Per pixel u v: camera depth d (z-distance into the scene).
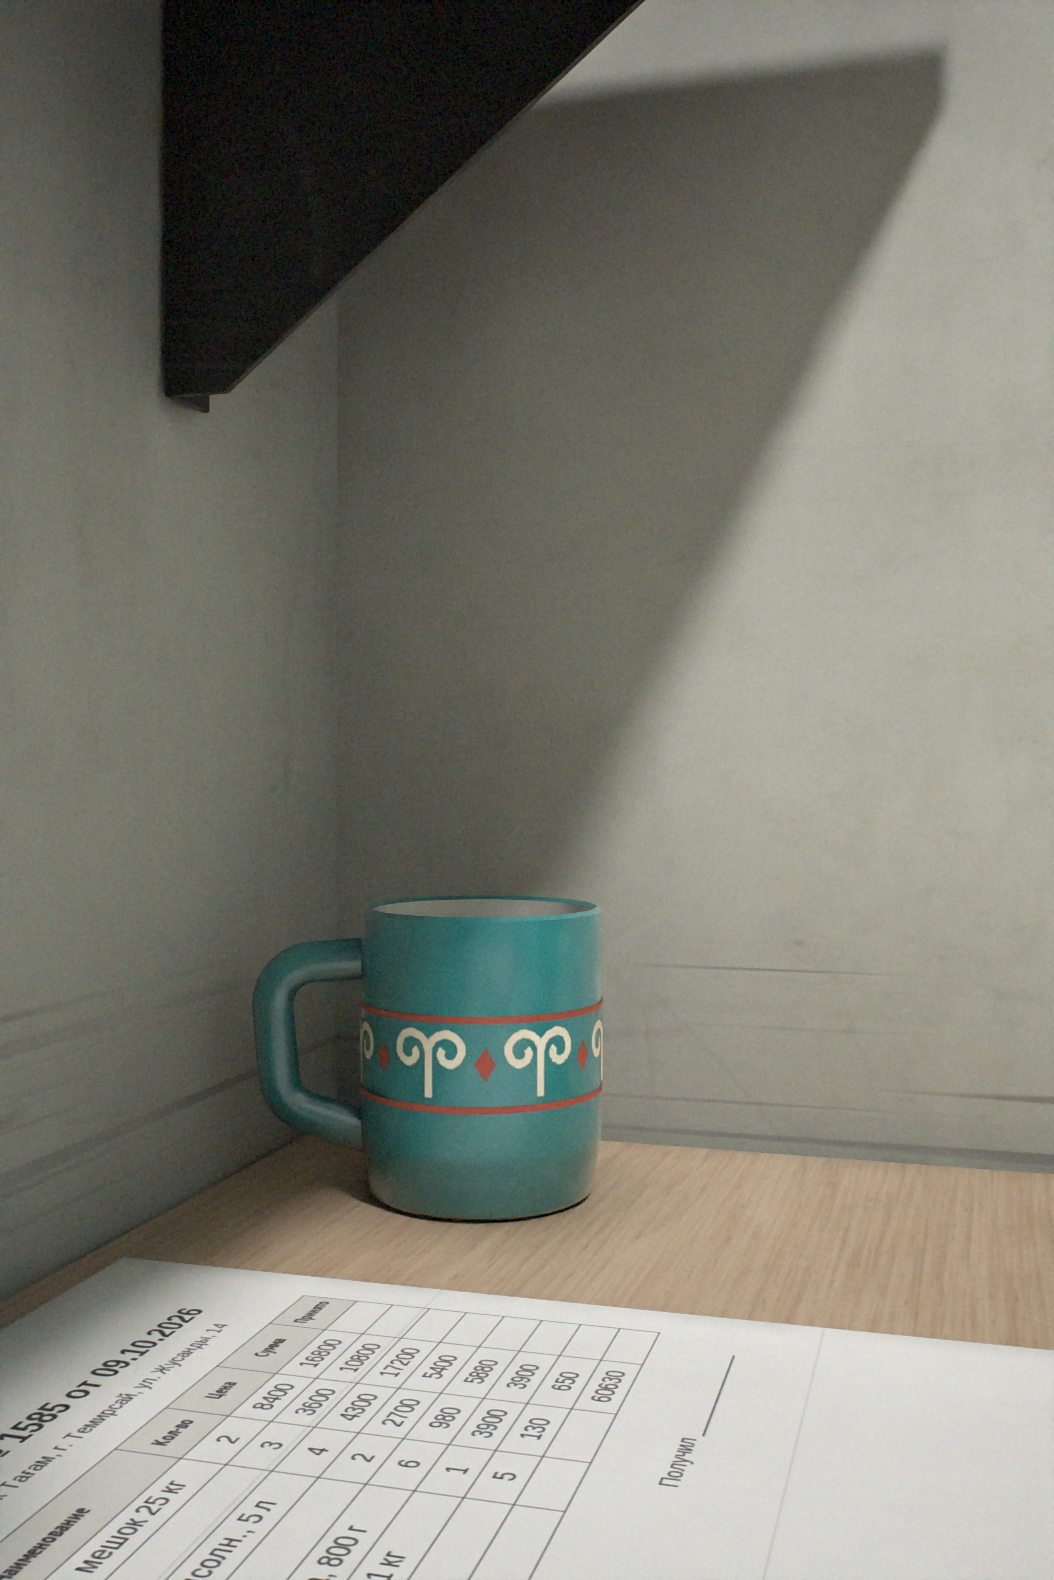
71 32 0.442
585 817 0.597
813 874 0.572
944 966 0.559
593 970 0.493
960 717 0.556
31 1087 0.427
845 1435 0.324
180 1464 0.310
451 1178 0.472
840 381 0.567
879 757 0.565
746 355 0.577
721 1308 0.402
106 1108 0.464
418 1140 0.475
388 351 0.618
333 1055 0.625
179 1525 0.285
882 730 0.564
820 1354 0.368
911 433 0.560
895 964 0.564
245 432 0.547
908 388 0.560
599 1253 0.447
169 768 0.498
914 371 0.559
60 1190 0.441
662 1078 0.590
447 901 0.543
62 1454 0.314
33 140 0.425
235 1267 0.434
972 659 0.555
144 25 0.480
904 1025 0.563
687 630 0.584
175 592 0.501
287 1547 0.277
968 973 0.557
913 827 0.562
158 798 0.492
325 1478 0.304
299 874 0.593
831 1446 0.318
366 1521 0.287
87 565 0.452
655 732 0.588
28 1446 0.317
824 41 0.567
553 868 0.601
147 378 0.484
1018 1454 0.315
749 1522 0.287
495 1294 0.412
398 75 0.464
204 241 0.483
